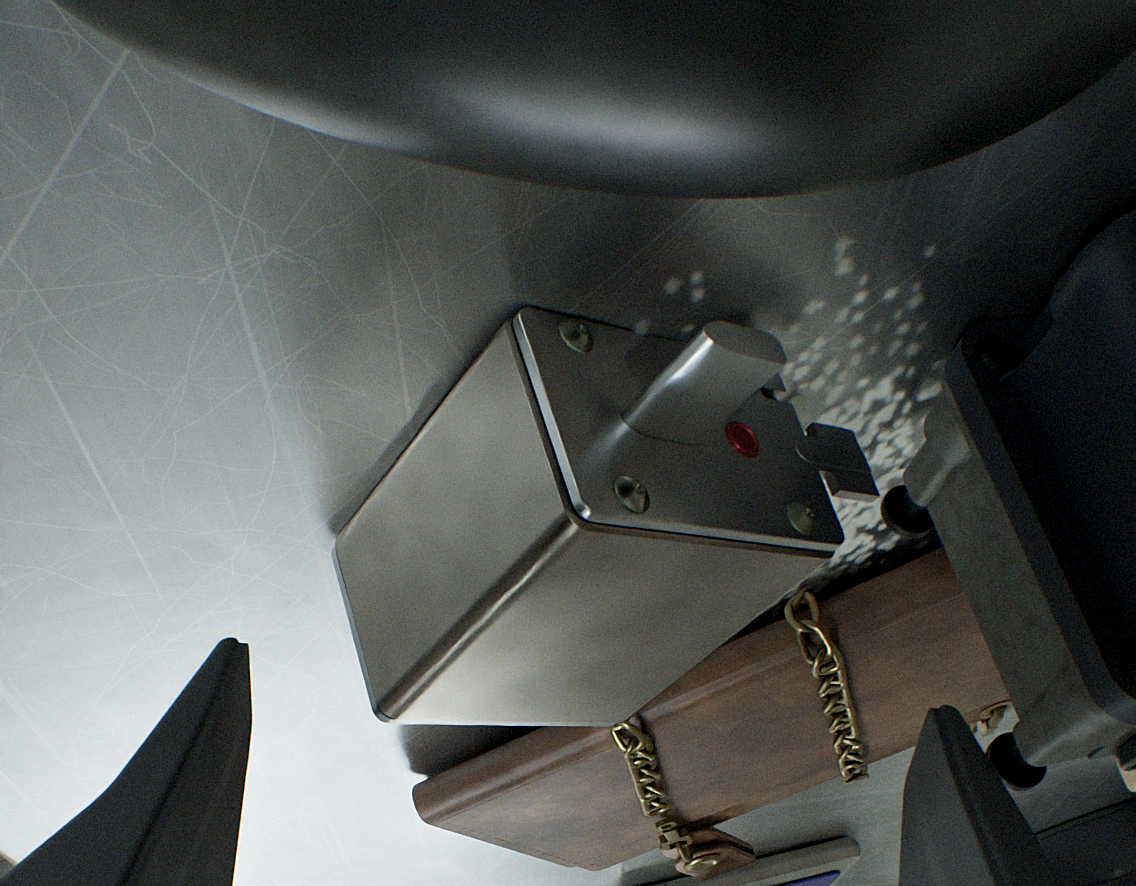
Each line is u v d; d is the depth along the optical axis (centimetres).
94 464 16.9
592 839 32.8
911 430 21.5
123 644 21.1
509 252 15.5
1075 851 50.3
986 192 16.7
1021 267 18.3
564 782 28.5
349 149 13.5
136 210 13.5
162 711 23.4
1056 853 50.6
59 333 14.8
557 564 16.1
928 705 29.8
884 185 16.1
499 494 16.5
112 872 12.0
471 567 17.0
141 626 20.7
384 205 14.3
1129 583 17.3
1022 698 20.0
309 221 14.3
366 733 26.5
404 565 18.2
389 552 18.5
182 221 13.8
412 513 18.0
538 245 15.5
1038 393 18.3
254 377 16.2
